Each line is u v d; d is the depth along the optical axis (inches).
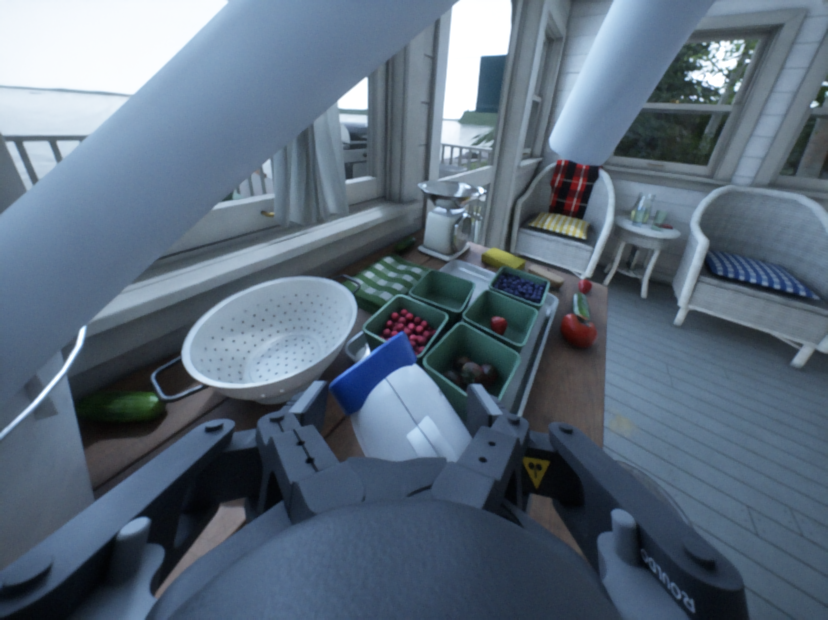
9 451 6.95
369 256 32.55
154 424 14.16
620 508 2.66
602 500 2.89
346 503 2.15
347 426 14.74
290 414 4.03
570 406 16.71
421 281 23.84
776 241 72.25
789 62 67.61
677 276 77.80
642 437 45.15
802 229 68.36
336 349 15.14
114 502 2.39
